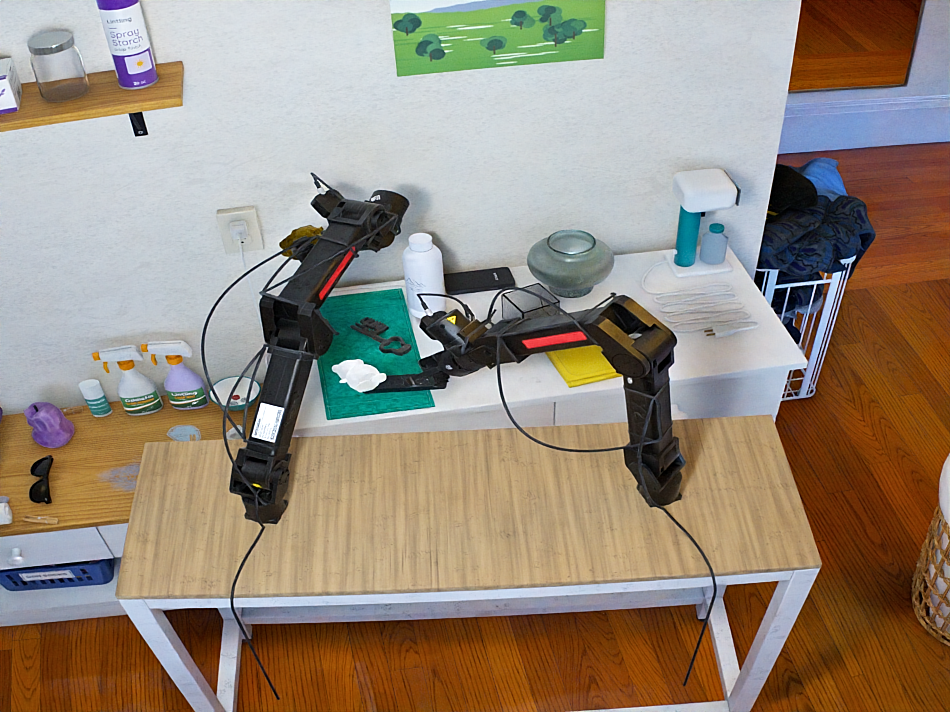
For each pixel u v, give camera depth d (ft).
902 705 7.564
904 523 8.939
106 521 7.305
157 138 6.605
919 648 7.952
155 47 6.108
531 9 6.258
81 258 7.229
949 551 7.261
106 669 8.084
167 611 8.525
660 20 6.512
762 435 6.325
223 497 6.099
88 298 7.514
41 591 8.396
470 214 7.505
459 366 6.063
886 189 12.922
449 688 7.916
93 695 7.893
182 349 7.671
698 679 7.879
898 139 13.660
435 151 7.044
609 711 7.246
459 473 6.189
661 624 8.292
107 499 7.448
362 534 5.867
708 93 7.005
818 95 12.992
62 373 8.035
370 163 7.035
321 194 6.214
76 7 5.805
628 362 5.157
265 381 5.716
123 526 7.459
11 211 6.823
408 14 6.161
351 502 6.046
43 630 8.375
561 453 6.281
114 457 7.762
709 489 6.023
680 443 6.304
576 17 6.345
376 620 8.042
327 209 6.181
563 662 8.061
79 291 7.450
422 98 6.709
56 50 5.625
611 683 7.894
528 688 7.892
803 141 13.463
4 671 8.056
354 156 6.971
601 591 5.684
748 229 8.026
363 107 6.691
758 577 5.657
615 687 7.864
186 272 7.487
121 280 7.441
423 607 8.007
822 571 8.604
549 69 6.683
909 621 8.158
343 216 5.878
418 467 6.235
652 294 7.525
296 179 7.037
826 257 8.309
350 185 7.147
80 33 5.940
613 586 5.648
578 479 6.122
